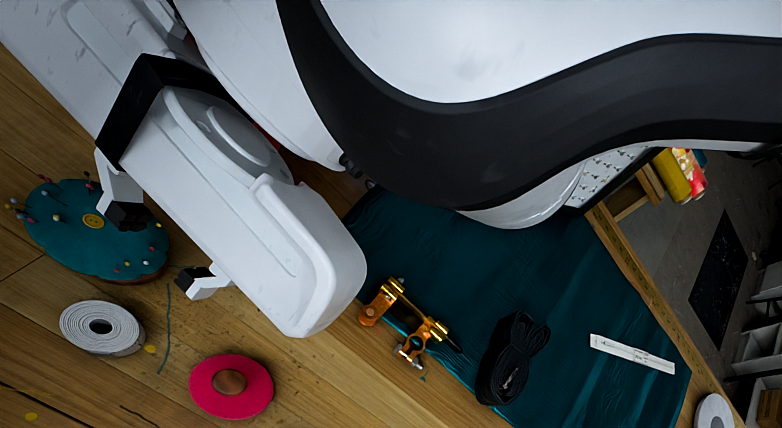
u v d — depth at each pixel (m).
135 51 0.167
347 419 0.373
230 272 0.218
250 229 0.206
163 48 0.166
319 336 0.362
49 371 0.257
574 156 0.095
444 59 0.076
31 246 0.256
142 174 0.194
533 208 0.159
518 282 0.521
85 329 0.258
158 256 0.270
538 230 0.552
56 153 0.265
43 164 0.261
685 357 0.796
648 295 0.724
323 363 0.363
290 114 0.162
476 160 0.092
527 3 0.071
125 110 0.174
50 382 0.257
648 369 0.705
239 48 0.144
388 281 0.384
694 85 0.083
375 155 0.098
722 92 0.084
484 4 0.071
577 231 0.606
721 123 0.090
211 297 0.314
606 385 0.626
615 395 0.639
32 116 0.260
